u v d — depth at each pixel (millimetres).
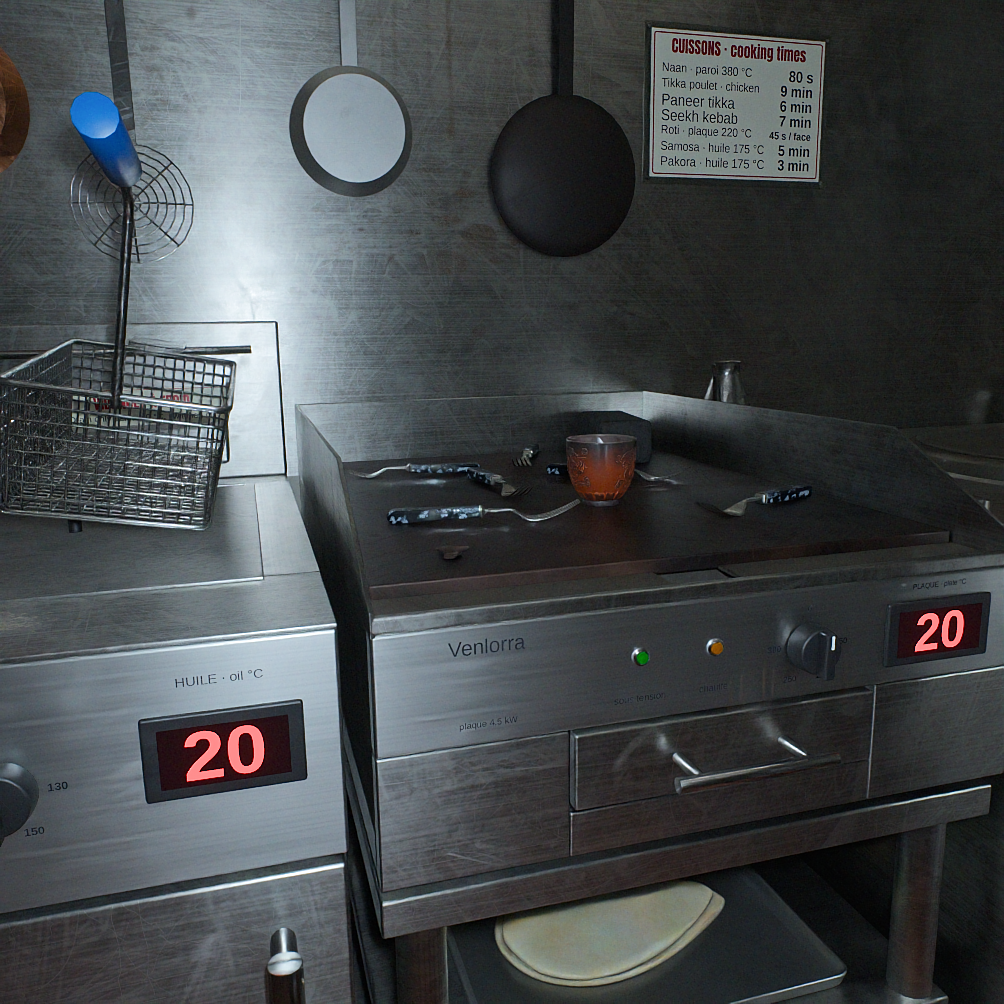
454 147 1252
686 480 1063
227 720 553
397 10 1198
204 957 581
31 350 1016
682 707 651
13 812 513
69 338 1054
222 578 661
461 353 1308
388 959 882
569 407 1348
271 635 556
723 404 1148
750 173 1381
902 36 1417
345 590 708
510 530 815
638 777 647
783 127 1383
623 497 964
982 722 737
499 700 608
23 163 1107
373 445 1274
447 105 1239
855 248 1463
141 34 1118
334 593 812
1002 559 712
